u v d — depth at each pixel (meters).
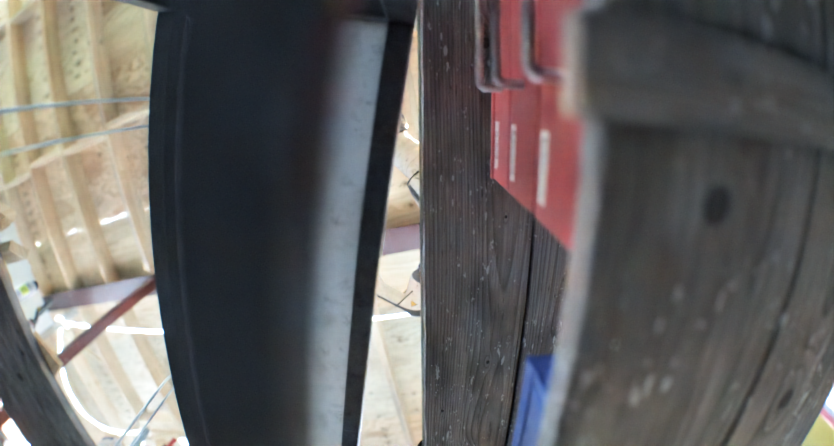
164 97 0.062
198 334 0.078
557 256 0.732
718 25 0.159
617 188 0.188
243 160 0.066
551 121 0.328
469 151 0.670
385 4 0.373
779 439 0.272
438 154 0.672
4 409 1.153
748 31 0.158
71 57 2.393
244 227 0.070
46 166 2.684
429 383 0.823
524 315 0.786
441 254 0.729
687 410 0.242
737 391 0.240
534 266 0.738
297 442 0.091
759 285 0.209
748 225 0.195
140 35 2.393
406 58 0.468
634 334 0.217
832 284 0.212
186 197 0.068
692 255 0.201
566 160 0.299
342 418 0.688
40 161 2.479
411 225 2.676
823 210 0.192
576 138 0.276
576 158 0.278
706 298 0.210
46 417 1.034
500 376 0.819
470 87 0.636
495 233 0.717
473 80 0.633
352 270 0.592
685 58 0.146
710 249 0.200
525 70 0.285
